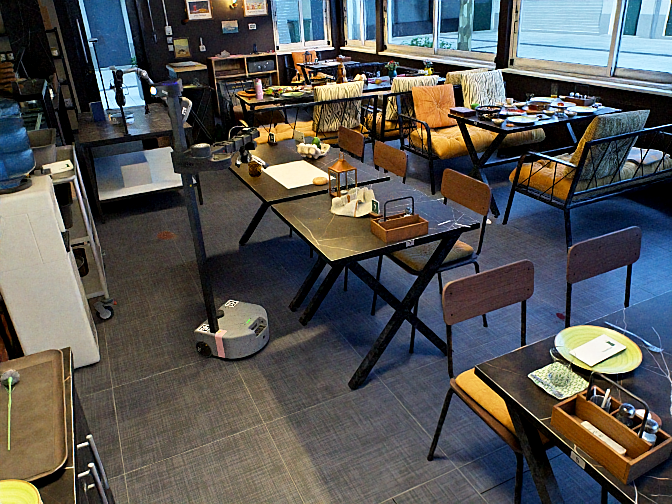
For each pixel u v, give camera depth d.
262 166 3.418
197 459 2.218
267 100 5.599
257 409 2.472
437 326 2.999
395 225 2.342
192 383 2.664
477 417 2.350
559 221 4.214
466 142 4.467
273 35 8.861
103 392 2.636
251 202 4.979
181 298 3.435
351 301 3.292
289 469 2.147
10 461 1.064
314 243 2.320
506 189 4.931
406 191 2.853
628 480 1.126
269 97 5.760
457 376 1.921
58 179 2.751
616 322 1.668
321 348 2.872
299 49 9.196
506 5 5.669
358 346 2.870
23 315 2.575
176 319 3.211
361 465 2.146
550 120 4.140
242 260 3.887
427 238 2.335
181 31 8.243
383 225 2.317
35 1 6.159
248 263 3.838
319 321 3.110
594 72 4.966
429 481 2.058
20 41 6.273
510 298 1.926
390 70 6.456
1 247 2.419
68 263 2.577
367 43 8.725
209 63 8.464
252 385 2.627
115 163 5.621
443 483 2.045
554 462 2.105
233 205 4.932
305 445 2.258
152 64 8.246
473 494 1.993
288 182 3.095
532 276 1.944
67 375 1.315
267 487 2.073
